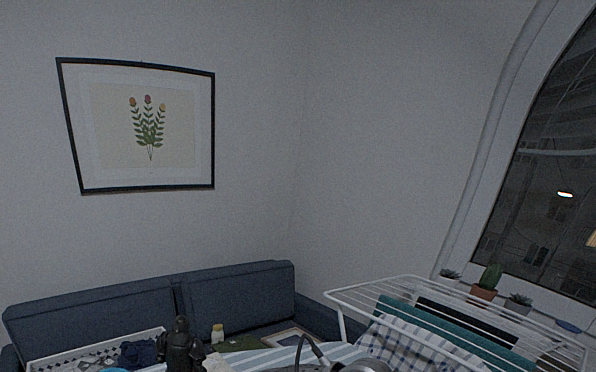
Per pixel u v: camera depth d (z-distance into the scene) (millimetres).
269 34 1002
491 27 568
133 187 1143
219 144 1221
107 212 1167
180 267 1505
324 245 1500
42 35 699
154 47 874
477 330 654
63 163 979
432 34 682
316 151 1326
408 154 953
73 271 1238
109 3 720
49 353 1081
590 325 614
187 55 939
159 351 348
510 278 795
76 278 1263
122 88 907
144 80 922
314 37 1052
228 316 1448
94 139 971
